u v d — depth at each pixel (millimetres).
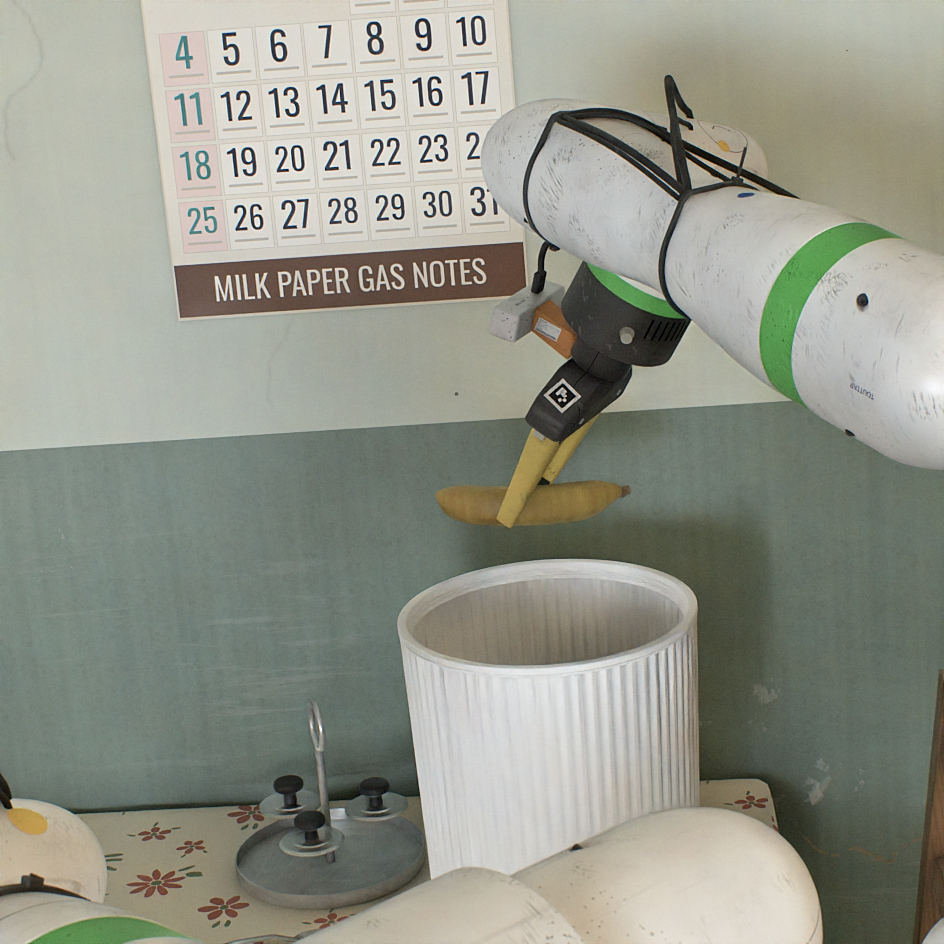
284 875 2206
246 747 2369
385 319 2224
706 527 2276
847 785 2356
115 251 2214
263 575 2311
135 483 2286
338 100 2158
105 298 2229
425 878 2186
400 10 2130
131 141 2181
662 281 1556
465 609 2109
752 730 2341
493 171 1714
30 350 2248
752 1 2118
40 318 2238
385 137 2167
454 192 2180
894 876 2386
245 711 2357
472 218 2187
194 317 2228
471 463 2266
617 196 1600
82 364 2250
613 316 1818
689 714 1977
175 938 776
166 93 2162
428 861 2219
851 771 2351
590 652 2139
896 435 1363
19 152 2188
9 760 2385
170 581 2316
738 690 2328
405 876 2172
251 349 2239
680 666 1942
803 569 2286
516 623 2133
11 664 2351
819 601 2296
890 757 2344
